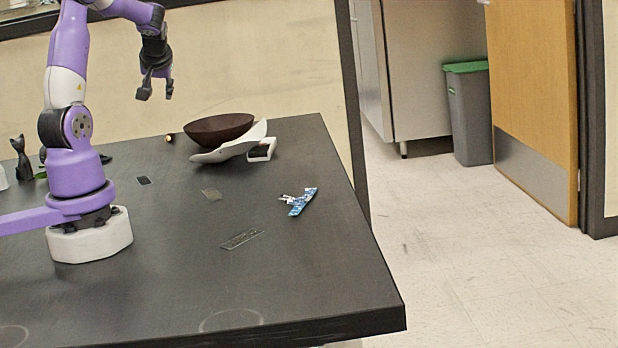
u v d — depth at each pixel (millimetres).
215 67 2515
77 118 1011
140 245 1081
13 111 2471
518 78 3400
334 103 2606
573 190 3003
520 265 2784
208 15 2453
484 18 4112
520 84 3387
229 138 1594
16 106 2467
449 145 4556
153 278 956
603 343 2146
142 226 1164
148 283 941
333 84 2583
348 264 935
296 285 892
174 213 1210
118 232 1061
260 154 1456
